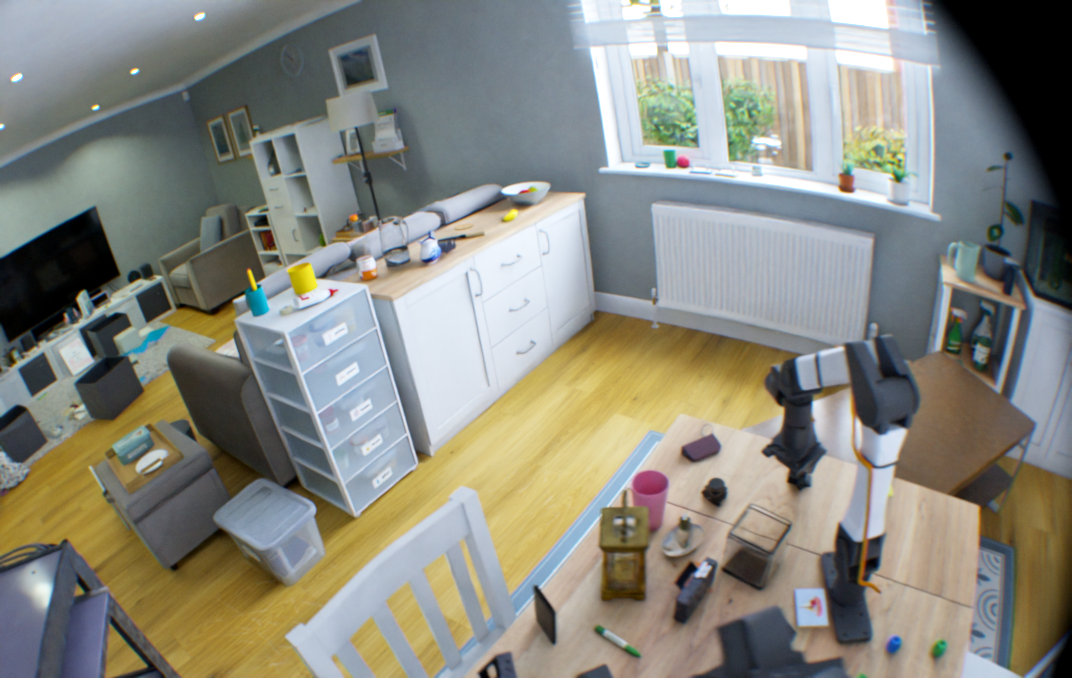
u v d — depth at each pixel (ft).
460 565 3.487
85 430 12.444
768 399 8.199
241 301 8.411
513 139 10.693
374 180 13.979
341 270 8.716
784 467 3.656
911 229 6.394
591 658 2.878
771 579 2.961
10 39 4.506
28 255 14.816
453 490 8.074
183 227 19.133
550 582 3.372
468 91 10.625
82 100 11.482
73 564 2.885
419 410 8.327
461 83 10.601
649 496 3.316
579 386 9.554
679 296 9.826
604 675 2.620
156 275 18.908
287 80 13.762
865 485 2.315
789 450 3.187
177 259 17.896
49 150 14.295
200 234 17.797
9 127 9.628
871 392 2.077
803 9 5.906
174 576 7.649
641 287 10.767
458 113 11.133
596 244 10.911
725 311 9.332
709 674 1.612
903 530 2.889
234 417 8.259
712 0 6.882
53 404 14.440
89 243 16.401
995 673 2.514
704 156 8.867
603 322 11.259
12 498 10.580
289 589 7.096
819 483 3.442
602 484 7.544
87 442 11.872
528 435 8.749
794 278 8.047
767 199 7.996
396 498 8.175
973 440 4.443
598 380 9.588
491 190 10.218
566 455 8.186
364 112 11.165
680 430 4.249
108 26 6.334
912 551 2.740
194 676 6.117
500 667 2.560
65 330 15.763
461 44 9.977
